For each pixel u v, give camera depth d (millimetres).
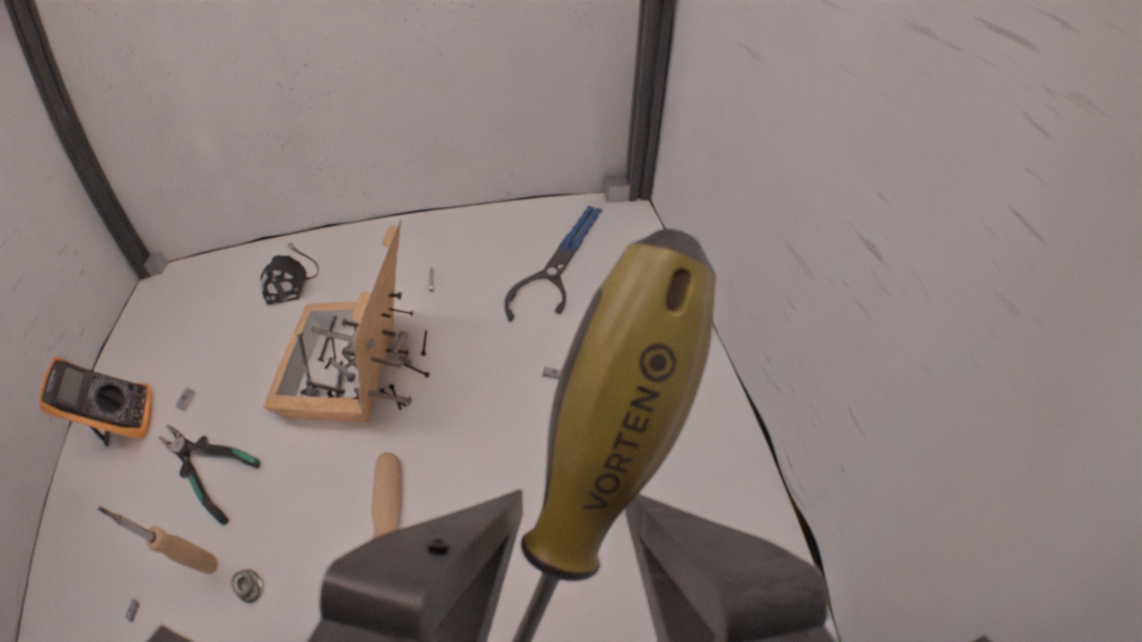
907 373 262
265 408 441
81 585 255
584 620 348
